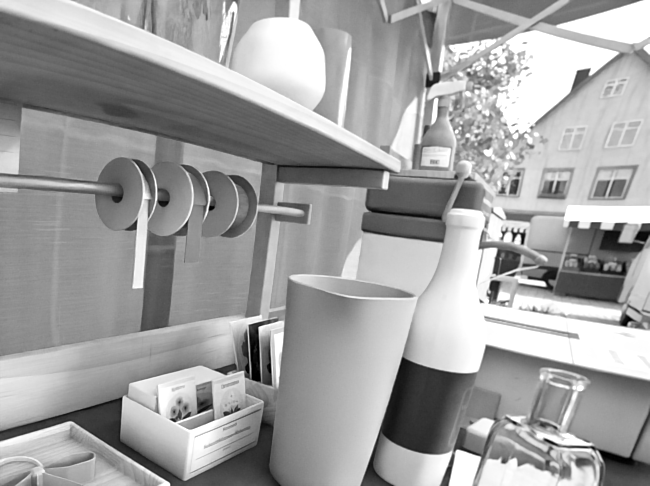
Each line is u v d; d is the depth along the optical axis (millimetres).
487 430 495
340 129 445
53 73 293
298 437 404
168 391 462
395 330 357
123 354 600
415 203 742
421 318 400
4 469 415
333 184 644
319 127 413
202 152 996
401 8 1569
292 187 1300
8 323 718
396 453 425
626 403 478
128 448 486
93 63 268
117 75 292
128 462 421
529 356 541
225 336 756
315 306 371
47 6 204
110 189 423
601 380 490
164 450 445
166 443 442
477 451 492
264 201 730
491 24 1825
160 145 899
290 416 410
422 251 746
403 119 1896
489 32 1833
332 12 1274
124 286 919
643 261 6334
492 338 579
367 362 362
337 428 382
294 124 392
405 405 415
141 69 275
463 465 445
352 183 622
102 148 775
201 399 508
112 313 902
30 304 741
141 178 412
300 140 467
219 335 743
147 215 433
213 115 394
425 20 1805
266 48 433
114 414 566
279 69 431
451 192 696
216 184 526
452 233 387
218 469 455
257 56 439
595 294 11352
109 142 784
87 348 555
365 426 382
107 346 577
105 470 431
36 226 718
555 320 785
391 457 430
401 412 419
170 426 436
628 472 475
